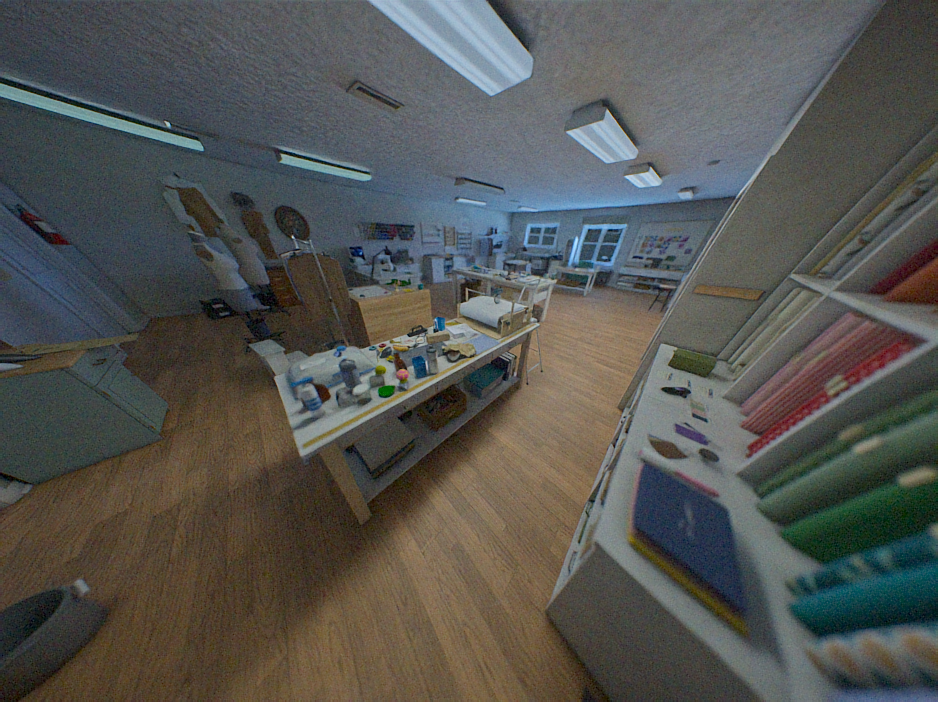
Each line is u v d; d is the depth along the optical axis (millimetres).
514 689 959
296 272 2204
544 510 1490
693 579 588
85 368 1641
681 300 1723
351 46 1218
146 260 3830
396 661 1002
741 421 1124
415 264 6609
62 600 1110
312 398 976
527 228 9573
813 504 677
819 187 1253
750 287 1489
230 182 4085
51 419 1591
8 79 2360
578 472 1731
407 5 873
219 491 1573
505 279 4093
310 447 905
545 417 2226
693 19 1058
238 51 1376
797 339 1042
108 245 3605
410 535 1352
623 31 1084
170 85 1865
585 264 8109
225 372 2739
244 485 1602
